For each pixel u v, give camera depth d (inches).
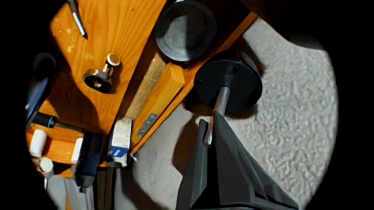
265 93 7.61
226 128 4.77
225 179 3.18
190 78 11.51
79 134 16.14
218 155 3.77
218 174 3.42
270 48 7.72
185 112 14.54
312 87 5.50
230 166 3.27
